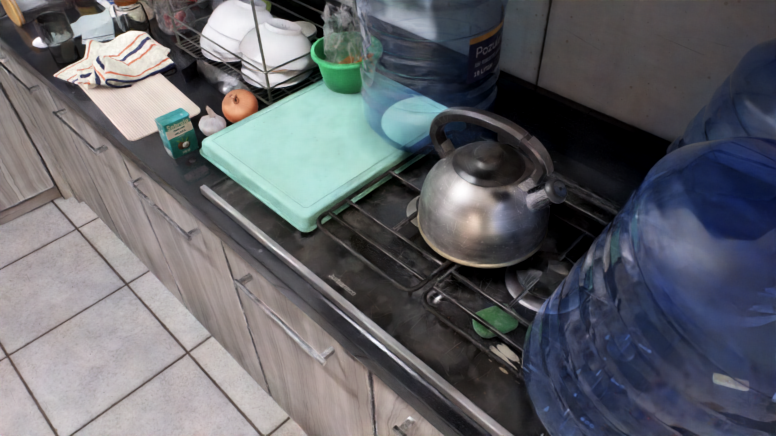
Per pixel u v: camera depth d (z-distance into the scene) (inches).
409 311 35.99
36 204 91.15
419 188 42.33
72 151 72.92
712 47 35.71
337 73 49.61
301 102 50.72
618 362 33.07
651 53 38.64
